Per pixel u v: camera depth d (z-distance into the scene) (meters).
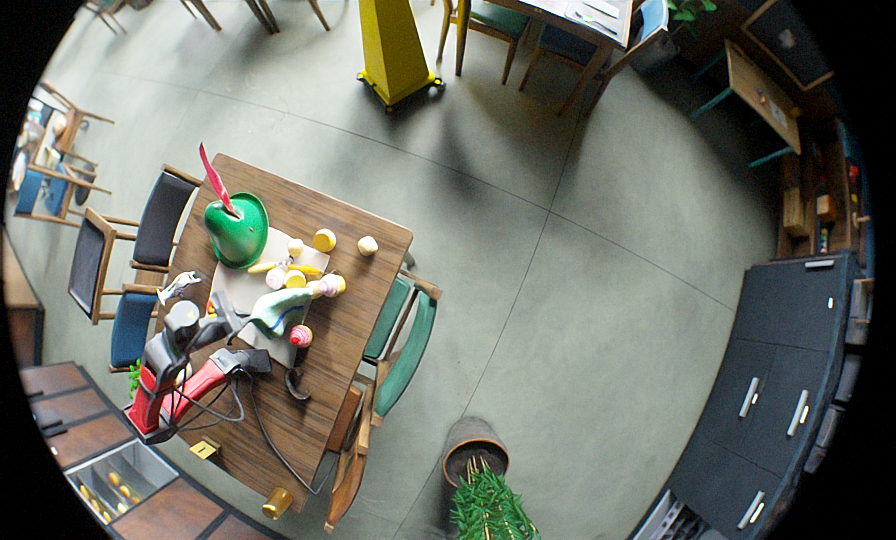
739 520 0.720
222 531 1.127
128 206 1.642
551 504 1.457
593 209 1.630
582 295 1.585
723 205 1.640
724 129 1.703
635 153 1.667
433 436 1.513
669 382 1.528
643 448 1.486
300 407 0.809
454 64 1.718
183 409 0.535
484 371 1.549
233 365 0.693
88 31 1.943
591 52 1.241
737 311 1.552
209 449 0.749
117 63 1.812
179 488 1.228
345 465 1.014
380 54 1.235
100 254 0.882
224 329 0.542
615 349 1.554
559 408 1.525
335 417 0.808
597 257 1.604
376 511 1.457
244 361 0.778
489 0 1.053
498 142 1.665
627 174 1.652
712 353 1.541
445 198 1.634
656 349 1.551
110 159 1.688
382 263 0.851
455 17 1.312
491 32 1.327
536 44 1.668
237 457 0.786
